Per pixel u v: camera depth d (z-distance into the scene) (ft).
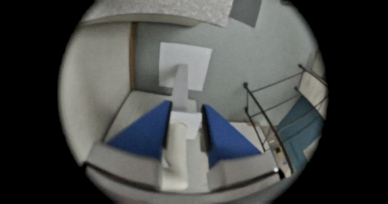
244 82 4.243
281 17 2.389
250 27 2.880
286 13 2.207
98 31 1.251
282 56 3.435
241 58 3.616
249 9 2.456
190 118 1.588
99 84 1.797
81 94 1.209
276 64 3.692
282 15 2.321
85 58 1.153
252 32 2.986
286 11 2.149
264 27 2.803
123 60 2.770
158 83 4.145
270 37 3.008
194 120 1.618
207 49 3.395
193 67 3.775
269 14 2.440
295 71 3.842
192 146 2.618
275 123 6.501
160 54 3.425
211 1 0.446
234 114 5.389
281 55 3.412
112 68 2.252
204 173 3.090
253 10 2.455
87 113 1.412
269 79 4.161
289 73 3.934
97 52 1.466
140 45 3.192
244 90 4.490
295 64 3.600
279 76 4.056
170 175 0.921
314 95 3.033
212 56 3.586
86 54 1.150
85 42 1.016
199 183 1.783
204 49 3.394
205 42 3.285
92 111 1.594
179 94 2.188
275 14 2.378
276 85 4.371
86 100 1.376
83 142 1.167
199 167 2.141
